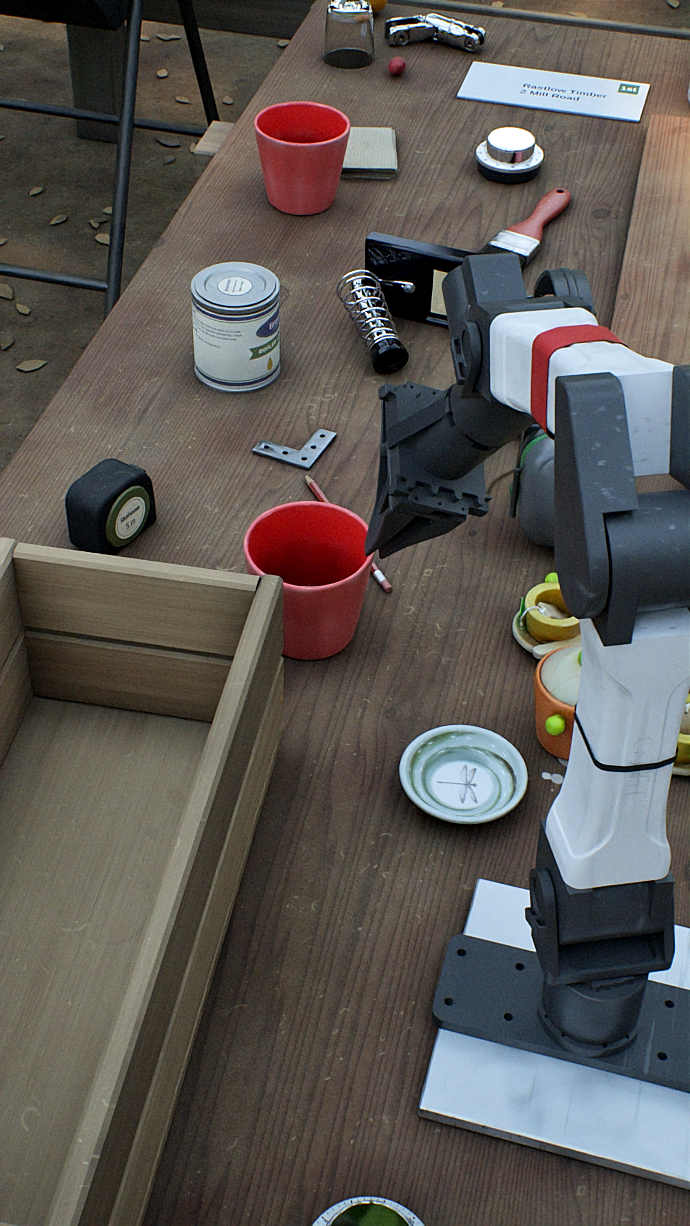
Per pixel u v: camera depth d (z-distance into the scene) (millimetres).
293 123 1881
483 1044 1064
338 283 1677
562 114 2071
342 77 2136
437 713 1298
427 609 1387
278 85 2115
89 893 1122
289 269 1785
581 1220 993
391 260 1668
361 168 1927
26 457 1529
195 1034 1053
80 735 1229
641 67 2174
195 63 3193
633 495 820
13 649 1197
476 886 1158
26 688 1234
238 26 3469
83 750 1218
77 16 2805
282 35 3457
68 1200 805
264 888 1168
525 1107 1032
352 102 2084
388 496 1203
